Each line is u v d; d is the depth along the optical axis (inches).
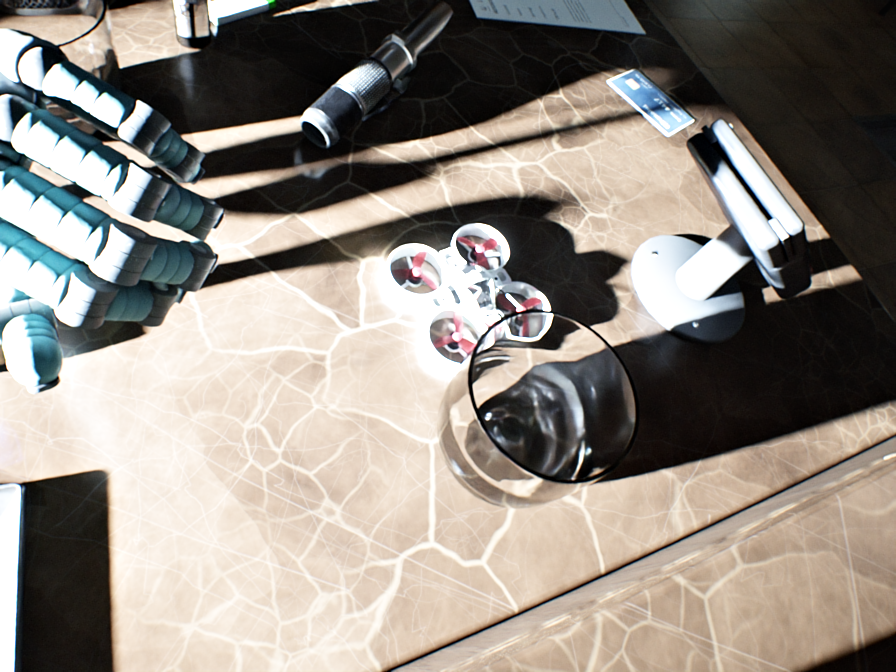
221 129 16.99
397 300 15.38
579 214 18.88
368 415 13.50
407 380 14.22
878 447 16.29
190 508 11.49
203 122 16.97
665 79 24.78
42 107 7.68
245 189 16.05
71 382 12.17
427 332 14.50
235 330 13.78
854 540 10.42
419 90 20.18
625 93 23.31
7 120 7.00
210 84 17.86
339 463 12.74
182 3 17.08
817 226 21.96
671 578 9.27
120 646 9.99
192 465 11.93
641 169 20.98
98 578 10.45
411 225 16.86
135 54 17.75
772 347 17.92
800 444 16.18
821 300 19.71
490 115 20.42
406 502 12.65
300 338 14.10
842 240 74.88
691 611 8.99
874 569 10.20
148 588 10.57
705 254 16.85
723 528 12.73
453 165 18.61
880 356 18.98
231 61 18.64
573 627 8.50
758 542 9.93
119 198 7.35
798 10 112.48
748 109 86.41
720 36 97.07
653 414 15.48
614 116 22.31
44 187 7.21
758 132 83.76
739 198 12.63
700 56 91.36
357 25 21.32
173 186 7.90
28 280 7.33
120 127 7.51
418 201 17.42
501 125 20.28
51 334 7.48
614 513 13.71
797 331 18.59
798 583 9.69
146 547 10.92
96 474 11.37
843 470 14.10
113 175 7.29
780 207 12.12
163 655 10.09
